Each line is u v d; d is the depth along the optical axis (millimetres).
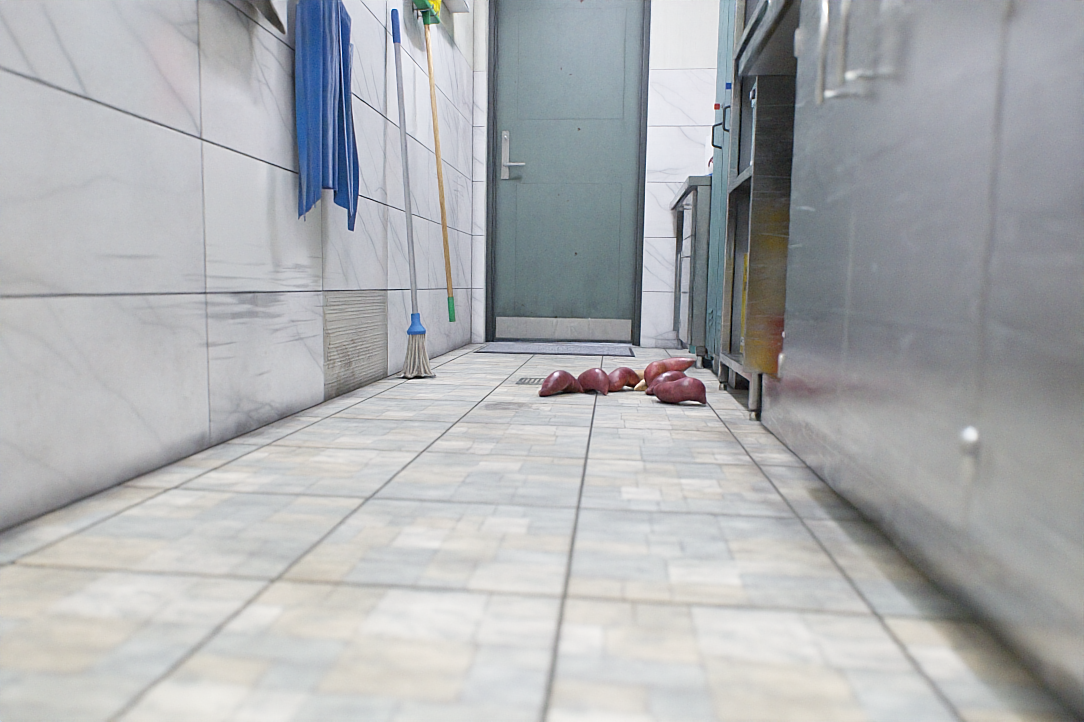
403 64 2793
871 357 891
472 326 4269
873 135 906
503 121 4253
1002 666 688
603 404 2164
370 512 1113
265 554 936
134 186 1255
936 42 733
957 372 669
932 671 677
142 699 610
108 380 1204
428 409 2025
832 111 1083
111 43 1189
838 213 1040
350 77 2101
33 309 1045
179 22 1370
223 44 1524
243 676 648
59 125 1083
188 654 686
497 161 4279
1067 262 511
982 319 630
